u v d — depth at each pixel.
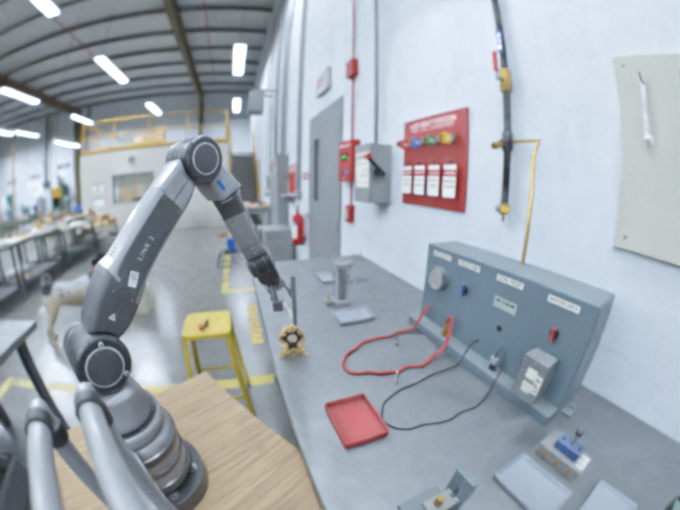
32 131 9.416
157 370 1.747
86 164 6.413
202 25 6.718
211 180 0.429
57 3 2.519
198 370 1.582
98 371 0.251
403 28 1.162
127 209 7.391
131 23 5.258
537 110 0.633
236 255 5.139
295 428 0.500
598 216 0.510
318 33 2.468
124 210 7.354
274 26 5.882
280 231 3.830
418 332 0.901
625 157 0.401
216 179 0.447
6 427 0.496
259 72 9.842
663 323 0.325
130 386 0.301
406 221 1.383
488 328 0.675
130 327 2.277
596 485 0.227
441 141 0.975
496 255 0.761
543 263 0.690
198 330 1.291
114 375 0.274
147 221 0.335
